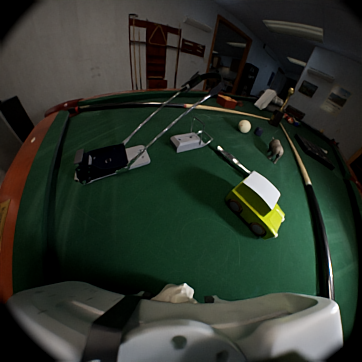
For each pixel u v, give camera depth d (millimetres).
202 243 165
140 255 138
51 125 246
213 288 122
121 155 247
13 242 62
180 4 979
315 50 1210
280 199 250
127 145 292
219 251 159
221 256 154
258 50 2379
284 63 3148
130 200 192
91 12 592
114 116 406
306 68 1527
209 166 287
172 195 215
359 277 105
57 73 822
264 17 1128
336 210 253
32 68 579
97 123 355
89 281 98
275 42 1897
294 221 211
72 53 794
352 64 825
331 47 912
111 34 909
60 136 241
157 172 246
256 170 310
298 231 194
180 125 416
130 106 476
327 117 1613
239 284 127
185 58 1730
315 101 1690
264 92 1037
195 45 1612
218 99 759
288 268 143
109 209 172
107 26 811
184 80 2065
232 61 5523
